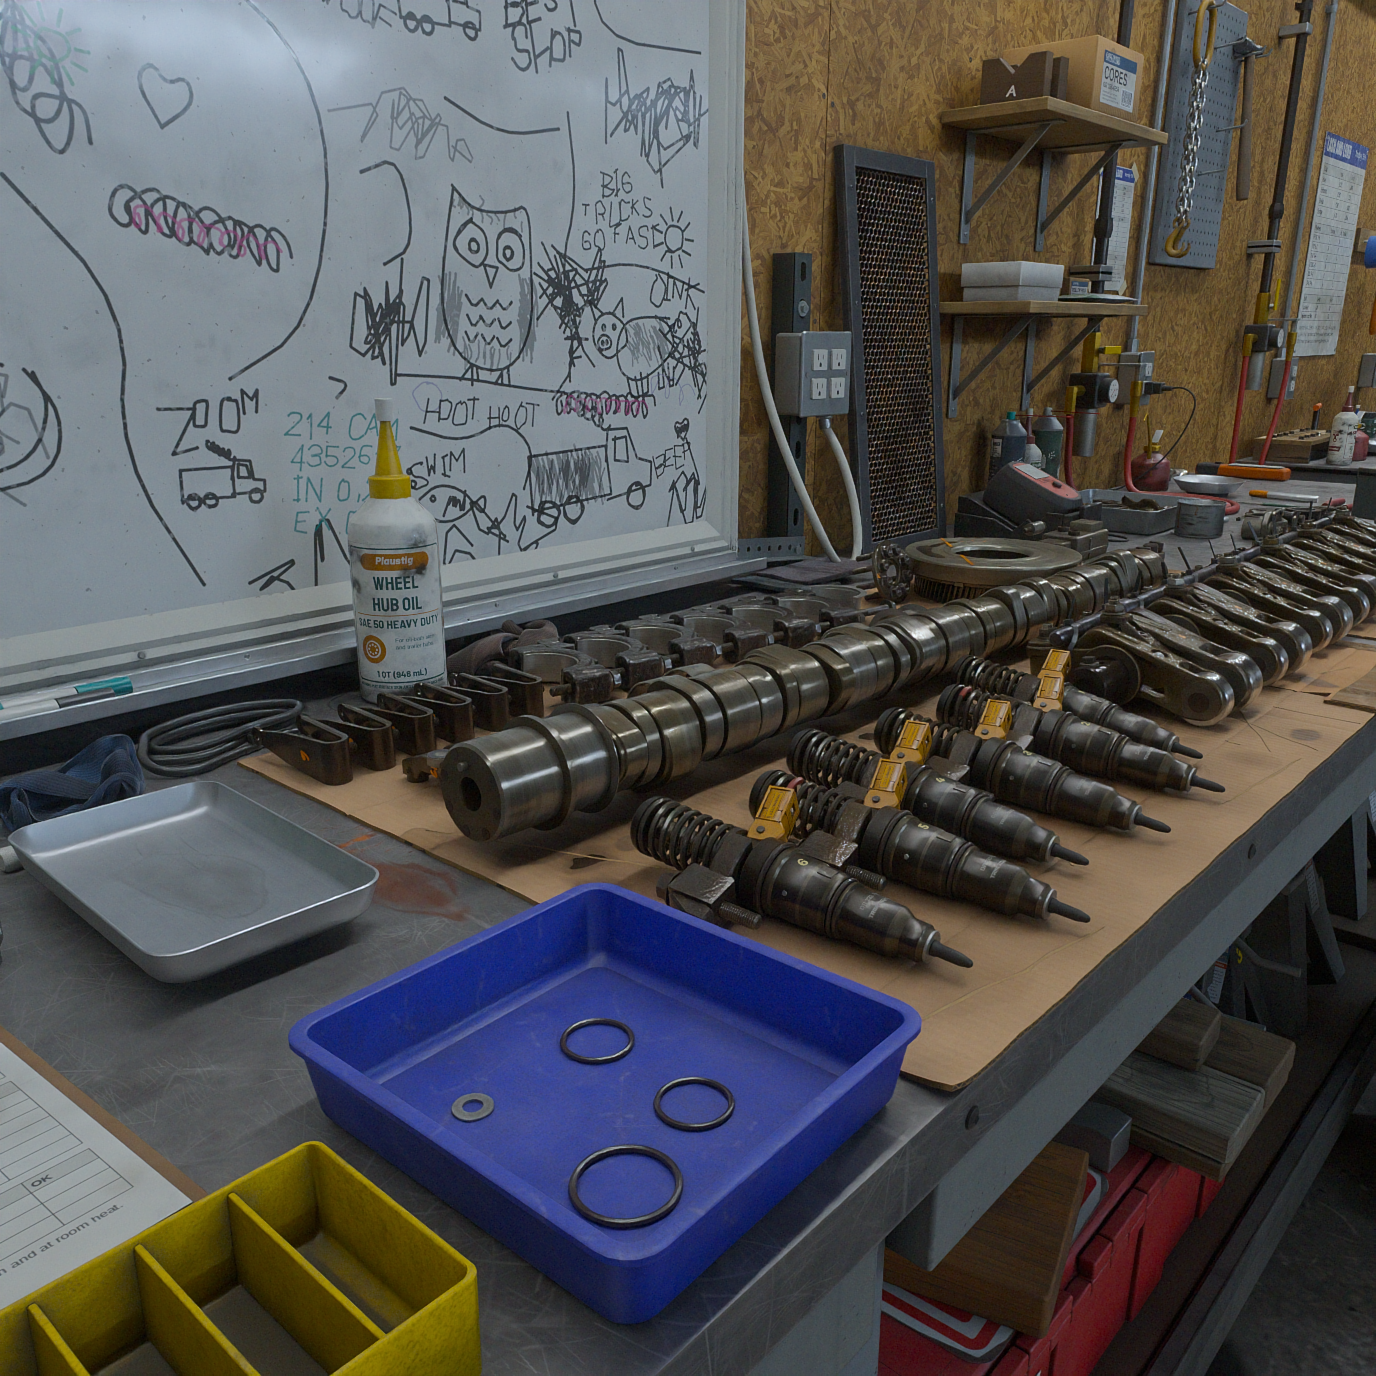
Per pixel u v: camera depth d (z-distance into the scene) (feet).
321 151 3.692
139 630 3.537
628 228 4.703
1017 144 7.108
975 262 7.016
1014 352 7.586
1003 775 2.901
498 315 4.312
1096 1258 3.686
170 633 3.599
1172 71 8.452
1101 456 8.907
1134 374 8.729
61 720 3.215
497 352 4.341
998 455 7.331
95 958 2.248
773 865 2.312
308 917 2.211
